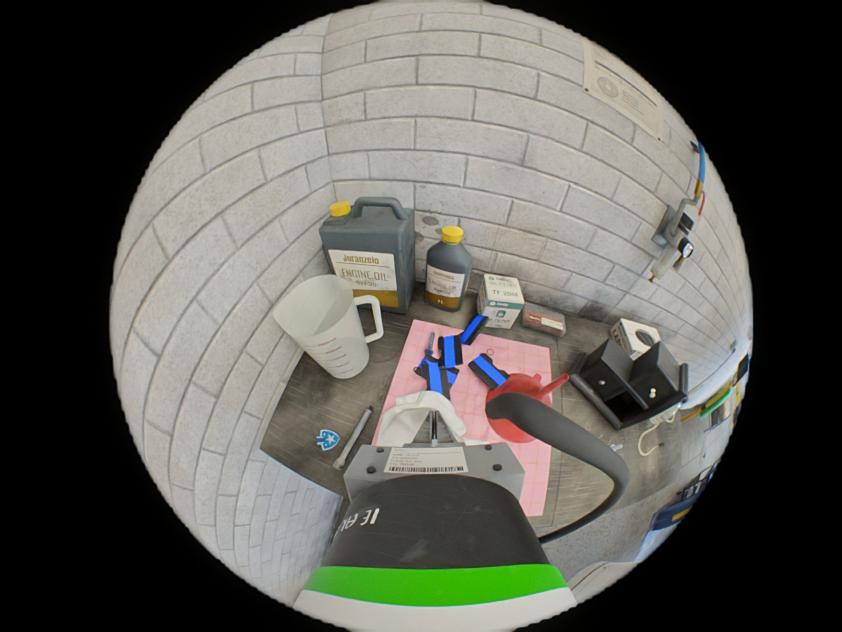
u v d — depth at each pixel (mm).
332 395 411
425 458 123
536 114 230
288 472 428
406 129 313
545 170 316
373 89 239
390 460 120
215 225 183
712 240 161
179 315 150
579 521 52
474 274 584
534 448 354
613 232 355
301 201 359
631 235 336
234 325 268
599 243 392
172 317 136
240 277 265
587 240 400
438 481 72
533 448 354
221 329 239
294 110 210
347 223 377
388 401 412
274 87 126
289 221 346
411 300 589
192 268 162
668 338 512
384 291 488
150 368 87
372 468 107
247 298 291
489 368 448
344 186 440
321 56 141
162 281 109
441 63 183
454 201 429
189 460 122
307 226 406
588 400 415
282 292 384
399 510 55
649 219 281
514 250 489
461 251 428
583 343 522
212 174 136
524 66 151
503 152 314
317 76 187
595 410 397
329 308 425
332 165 395
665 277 359
